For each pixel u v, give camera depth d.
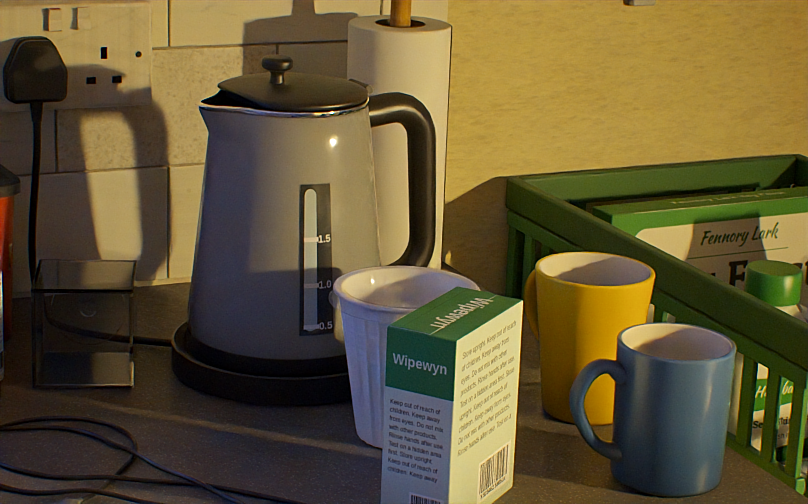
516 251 1.796
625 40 1.826
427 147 1.494
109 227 1.642
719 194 1.923
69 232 1.628
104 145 1.621
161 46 1.619
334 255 1.399
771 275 1.565
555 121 1.816
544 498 1.260
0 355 1.368
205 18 1.629
